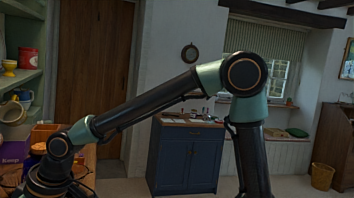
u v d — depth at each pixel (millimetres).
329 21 3208
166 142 2360
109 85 2971
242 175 378
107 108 3012
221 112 3434
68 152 394
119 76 2989
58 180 414
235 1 2766
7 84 867
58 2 2648
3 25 1295
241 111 343
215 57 2821
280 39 3460
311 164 3499
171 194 2509
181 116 2626
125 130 3079
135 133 2668
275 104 3620
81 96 2896
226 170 3079
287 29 3477
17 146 1004
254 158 357
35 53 1306
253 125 348
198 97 370
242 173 376
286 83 3731
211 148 2535
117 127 391
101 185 2538
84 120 393
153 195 2414
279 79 3689
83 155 1124
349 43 3353
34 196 401
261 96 342
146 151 2759
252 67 329
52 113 2790
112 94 3001
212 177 2596
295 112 3722
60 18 2696
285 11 2990
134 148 2695
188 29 2664
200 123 2443
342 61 3392
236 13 2992
